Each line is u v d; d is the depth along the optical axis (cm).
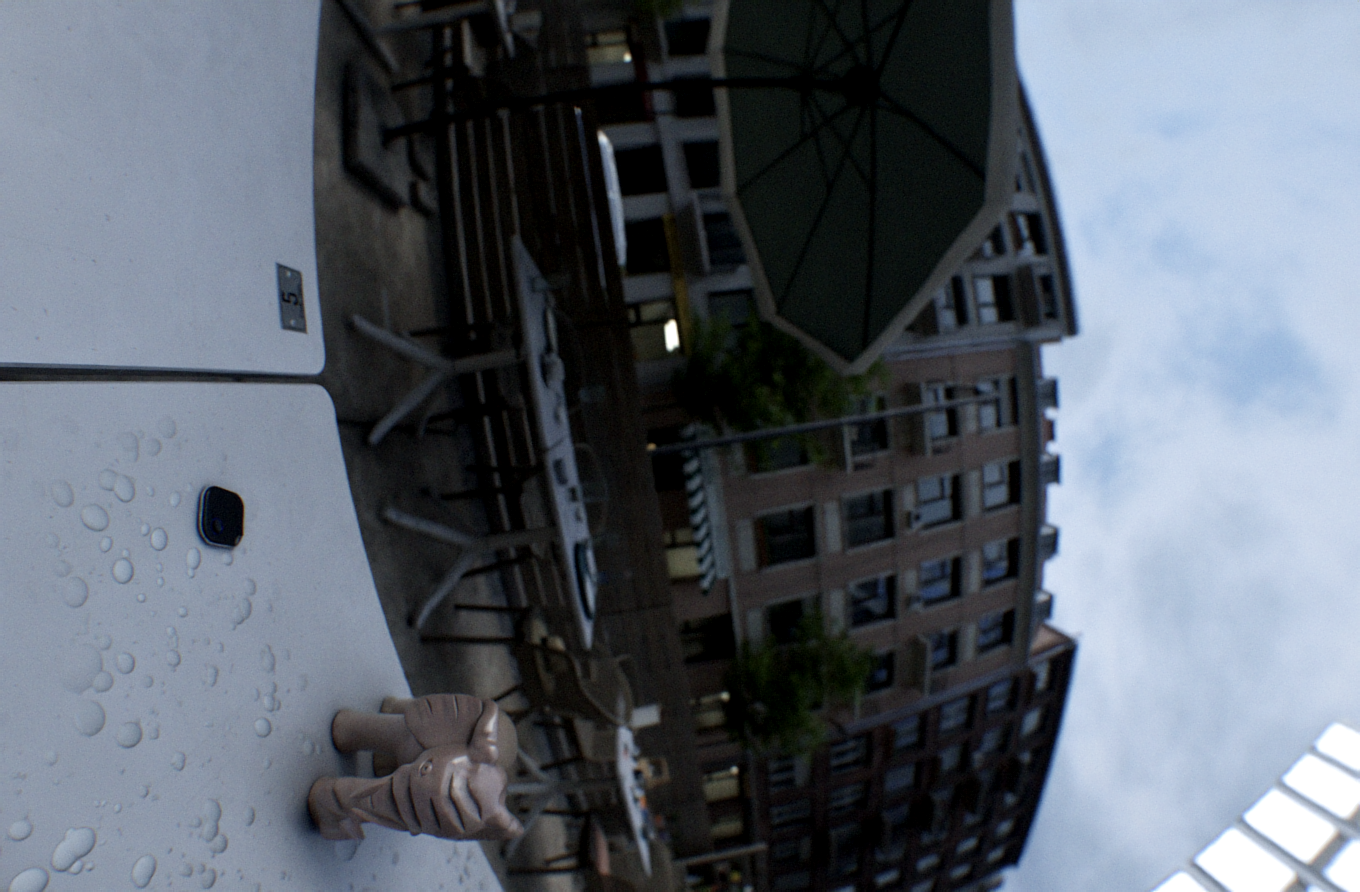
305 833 21.6
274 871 17.9
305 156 33.5
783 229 292.3
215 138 22.0
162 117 17.2
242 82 23.7
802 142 259.7
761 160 301.2
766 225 309.9
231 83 22.6
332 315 151.3
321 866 21.6
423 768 22.3
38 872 6.9
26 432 11.0
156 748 14.2
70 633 11.7
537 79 260.8
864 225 212.8
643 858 182.8
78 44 10.7
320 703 28.1
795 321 286.3
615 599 326.9
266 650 24.2
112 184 14.7
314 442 34.4
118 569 14.9
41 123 10.1
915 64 140.1
